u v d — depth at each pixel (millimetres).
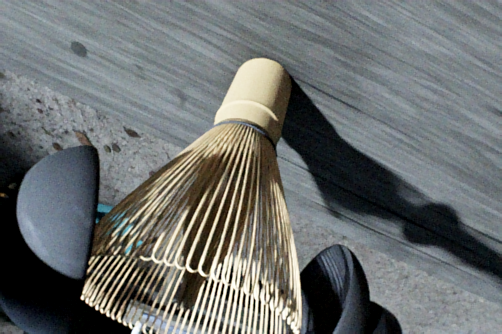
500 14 113
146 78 167
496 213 183
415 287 1710
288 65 145
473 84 133
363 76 141
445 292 1682
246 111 118
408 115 150
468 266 225
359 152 172
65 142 1448
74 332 3200
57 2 146
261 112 120
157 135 196
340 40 132
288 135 174
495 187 169
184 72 159
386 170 177
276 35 136
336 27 128
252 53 144
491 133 147
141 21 144
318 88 150
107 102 185
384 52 131
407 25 122
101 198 1737
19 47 170
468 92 136
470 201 180
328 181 193
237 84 134
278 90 134
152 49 153
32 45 167
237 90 129
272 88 132
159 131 193
